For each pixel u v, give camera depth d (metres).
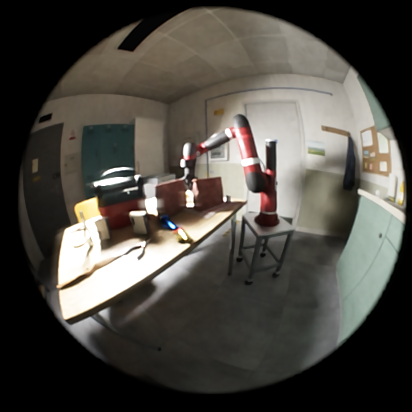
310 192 1.444
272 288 0.817
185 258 1.305
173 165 2.803
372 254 0.198
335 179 1.149
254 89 1.373
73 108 0.609
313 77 0.713
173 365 0.187
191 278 1.021
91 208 0.742
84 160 0.962
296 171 1.502
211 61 0.993
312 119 1.100
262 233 0.750
